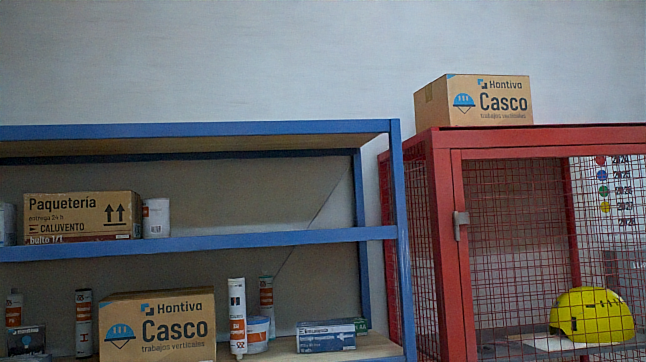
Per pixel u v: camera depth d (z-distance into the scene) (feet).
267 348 5.560
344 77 6.883
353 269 6.638
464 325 4.887
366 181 6.788
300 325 5.482
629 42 7.702
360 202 6.562
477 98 5.749
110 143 5.429
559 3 7.565
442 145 5.024
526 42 7.405
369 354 5.117
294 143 6.053
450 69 7.159
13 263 5.966
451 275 4.904
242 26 6.717
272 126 4.956
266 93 6.680
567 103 7.418
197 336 5.005
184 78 6.519
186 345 4.977
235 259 6.398
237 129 4.896
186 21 6.598
